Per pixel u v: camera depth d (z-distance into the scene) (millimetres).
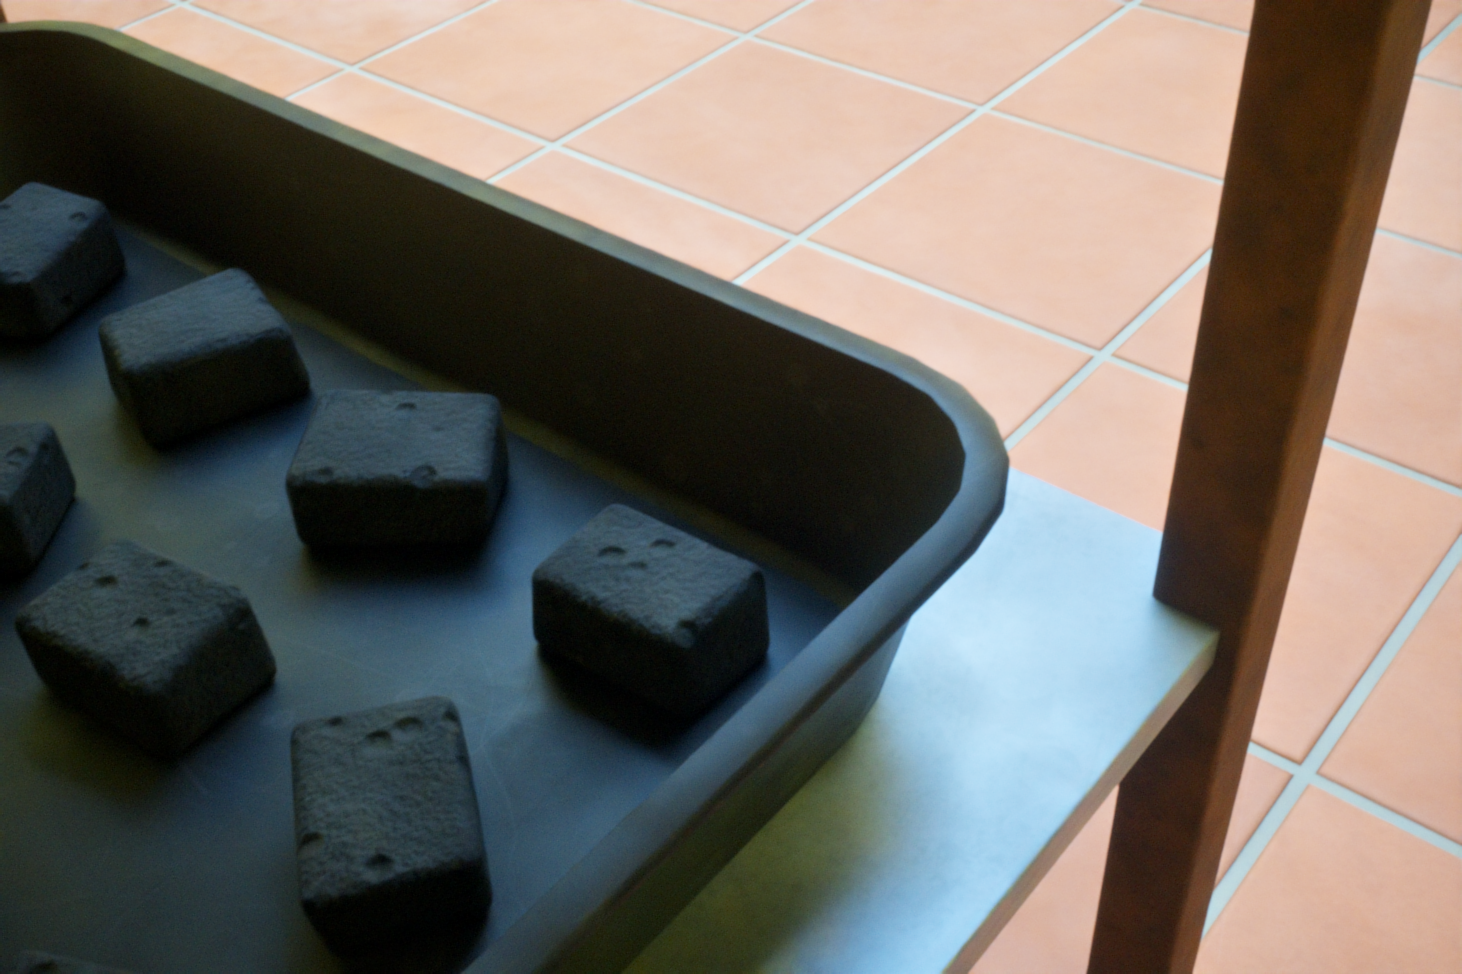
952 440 325
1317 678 659
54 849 322
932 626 365
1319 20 273
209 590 342
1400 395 802
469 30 1184
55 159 510
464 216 408
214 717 341
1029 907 580
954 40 1137
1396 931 567
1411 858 590
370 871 284
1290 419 320
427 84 1117
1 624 372
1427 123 1016
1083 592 372
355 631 366
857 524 359
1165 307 870
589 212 973
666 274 372
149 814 327
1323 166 286
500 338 416
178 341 415
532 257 397
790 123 1051
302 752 307
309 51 1171
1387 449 770
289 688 353
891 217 954
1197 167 985
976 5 1180
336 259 449
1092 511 393
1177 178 975
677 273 372
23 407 438
